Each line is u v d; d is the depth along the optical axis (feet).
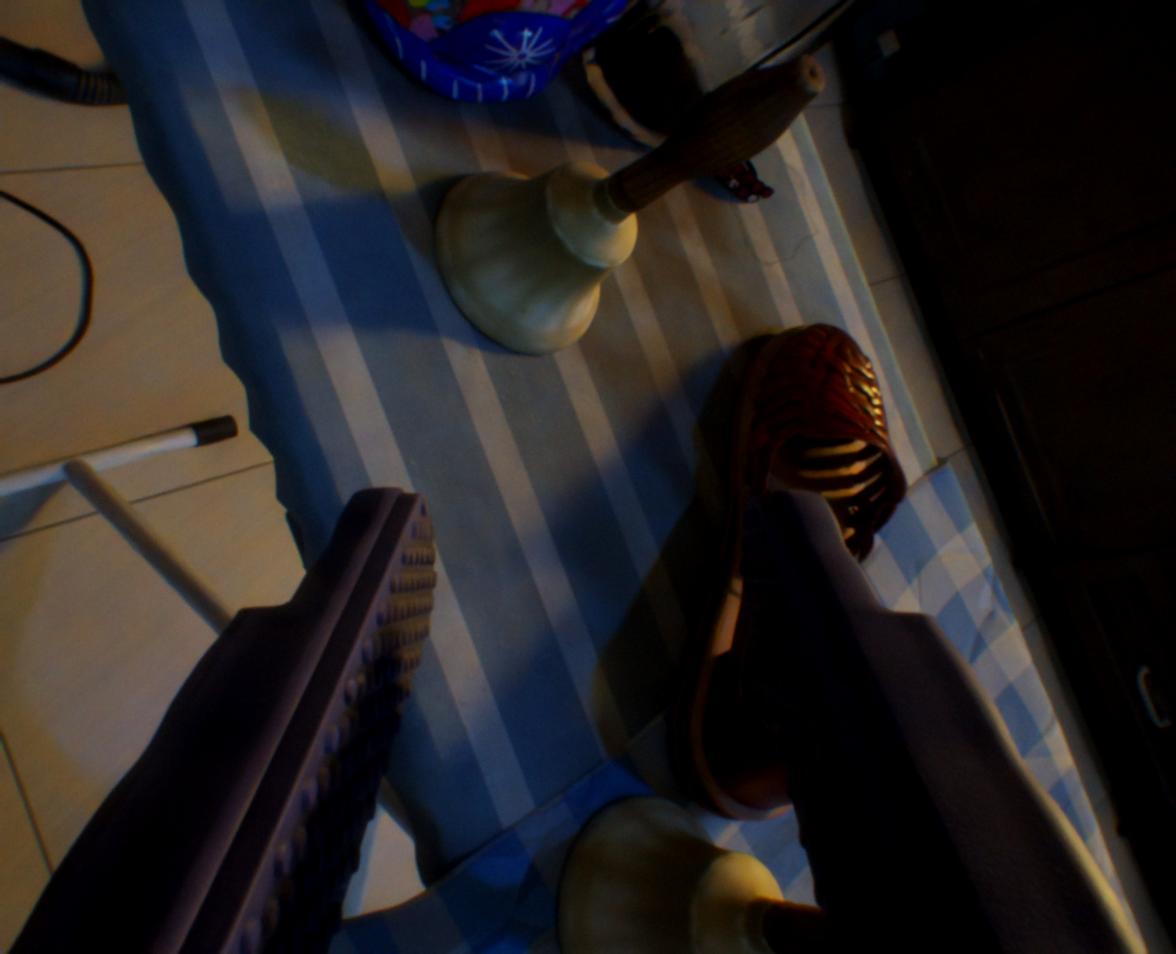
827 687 0.358
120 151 4.254
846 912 0.330
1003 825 0.291
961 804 0.298
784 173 1.902
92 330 4.014
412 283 1.349
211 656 0.374
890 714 0.338
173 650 3.910
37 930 0.259
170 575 3.289
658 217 1.668
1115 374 6.590
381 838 4.219
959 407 7.580
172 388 4.142
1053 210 6.587
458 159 1.446
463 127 1.465
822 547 0.458
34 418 3.817
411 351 1.323
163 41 1.221
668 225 1.678
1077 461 6.902
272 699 0.345
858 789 0.314
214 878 0.275
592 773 1.333
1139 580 6.836
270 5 1.321
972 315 7.129
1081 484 6.925
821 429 1.530
